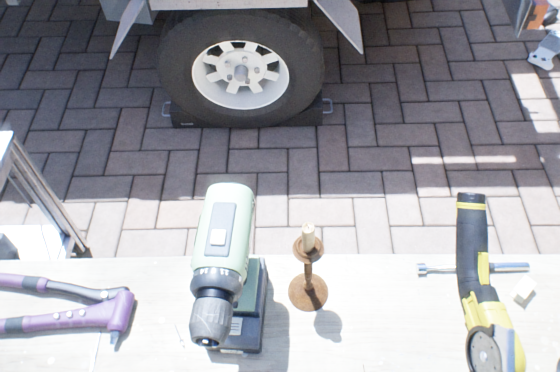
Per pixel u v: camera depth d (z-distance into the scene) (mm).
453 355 727
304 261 674
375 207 1887
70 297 800
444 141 2064
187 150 2087
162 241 1835
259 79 1975
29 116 2231
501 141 2059
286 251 1792
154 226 1877
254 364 729
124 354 745
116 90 2310
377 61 2365
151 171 2026
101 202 1952
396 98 2217
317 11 2605
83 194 1974
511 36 2428
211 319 553
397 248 1784
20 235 1705
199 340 563
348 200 1909
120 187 1985
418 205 1887
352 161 2019
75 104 2267
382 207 1886
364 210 1880
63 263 836
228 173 2012
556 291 778
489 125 2106
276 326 760
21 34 2572
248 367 727
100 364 738
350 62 2367
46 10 2683
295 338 748
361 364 724
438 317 760
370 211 1877
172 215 1900
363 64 2361
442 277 797
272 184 1966
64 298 800
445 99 2203
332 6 1698
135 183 1995
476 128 2099
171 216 1897
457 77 2280
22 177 1463
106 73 2381
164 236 1847
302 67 1850
